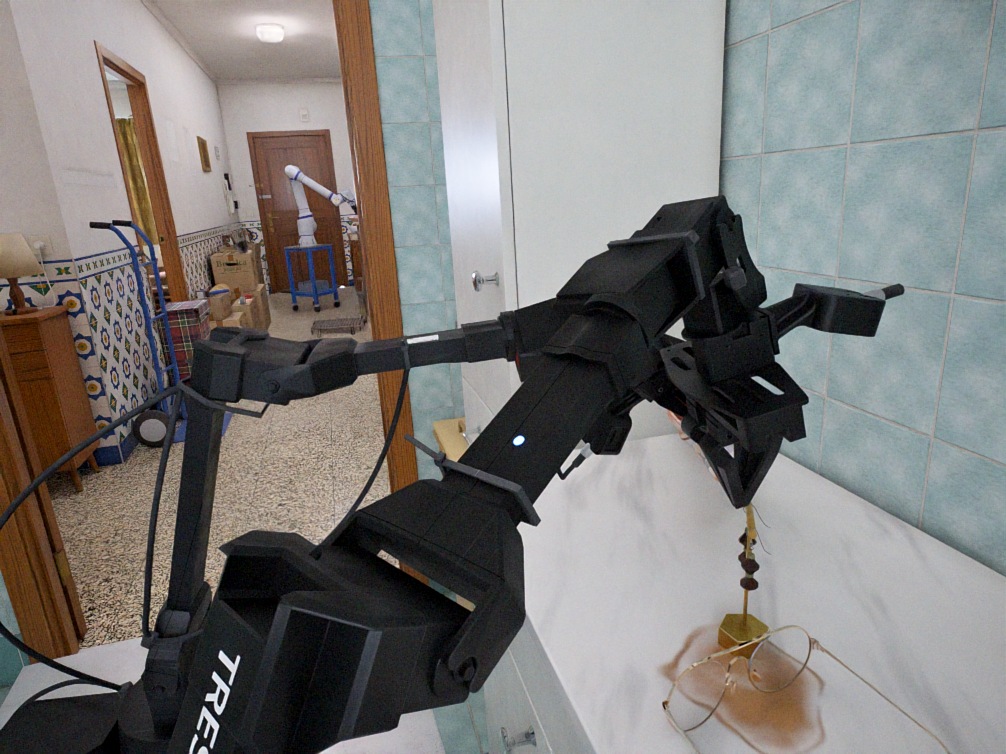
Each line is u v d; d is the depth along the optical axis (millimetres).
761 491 782
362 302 6550
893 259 679
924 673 487
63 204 2830
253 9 5278
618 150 892
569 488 821
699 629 549
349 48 1488
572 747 542
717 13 878
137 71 4335
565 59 842
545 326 551
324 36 6271
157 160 4619
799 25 765
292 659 216
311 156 8568
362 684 209
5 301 2824
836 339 771
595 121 873
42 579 1647
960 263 607
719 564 640
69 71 3116
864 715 453
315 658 223
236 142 8285
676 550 669
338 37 1514
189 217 5426
